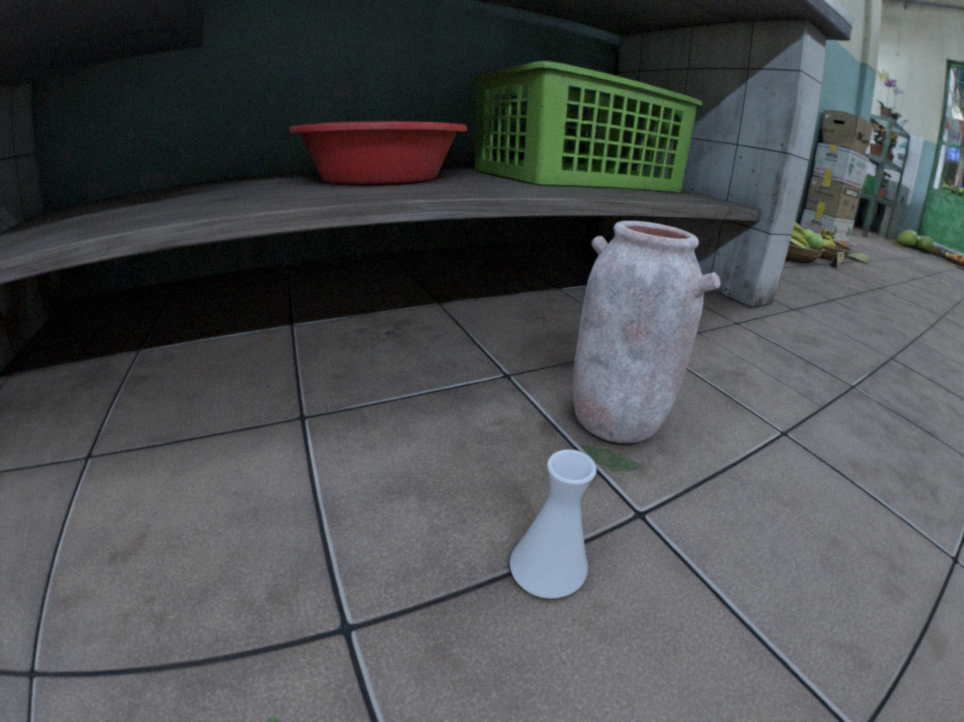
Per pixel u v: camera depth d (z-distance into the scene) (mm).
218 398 533
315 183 737
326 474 435
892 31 3023
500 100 853
